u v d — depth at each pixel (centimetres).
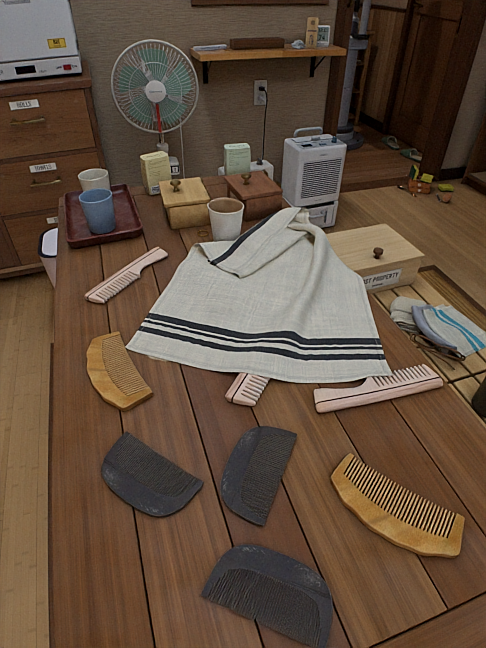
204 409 50.9
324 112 225.4
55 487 43.0
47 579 99.0
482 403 84.0
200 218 83.5
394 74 325.5
